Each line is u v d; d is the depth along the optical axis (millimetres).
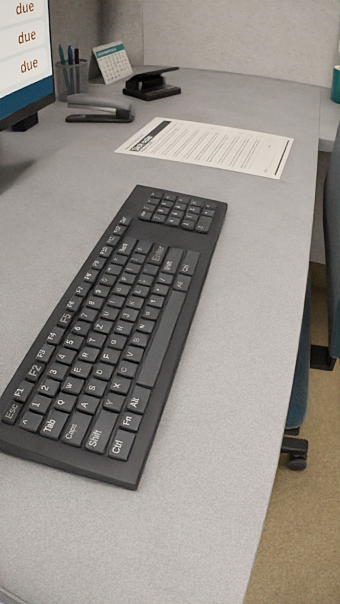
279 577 923
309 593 883
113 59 1234
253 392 426
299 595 882
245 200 701
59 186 738
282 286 544
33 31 590
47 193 721
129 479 345
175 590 286
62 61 1073
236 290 538
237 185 738
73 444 360
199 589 286
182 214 624
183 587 288
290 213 674
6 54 558
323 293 1700
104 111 1031
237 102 1093
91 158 821
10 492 344
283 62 1286
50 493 346
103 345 444
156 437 390
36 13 581
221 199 702
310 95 1187
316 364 890
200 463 370
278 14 1195
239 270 567
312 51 1234
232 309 514
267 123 977
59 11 1109
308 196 717
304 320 871
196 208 639
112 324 463
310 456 1180
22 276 559
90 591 284
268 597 885
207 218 622
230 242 613
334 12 1134
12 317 504
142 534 321
